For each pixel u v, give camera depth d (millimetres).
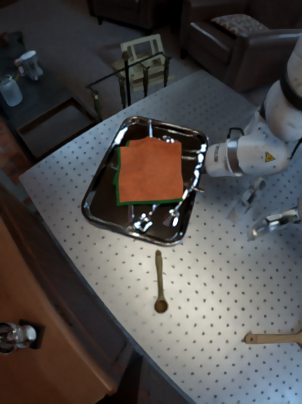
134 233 539
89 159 641
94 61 1992
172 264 528
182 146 664
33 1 2879
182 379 420
